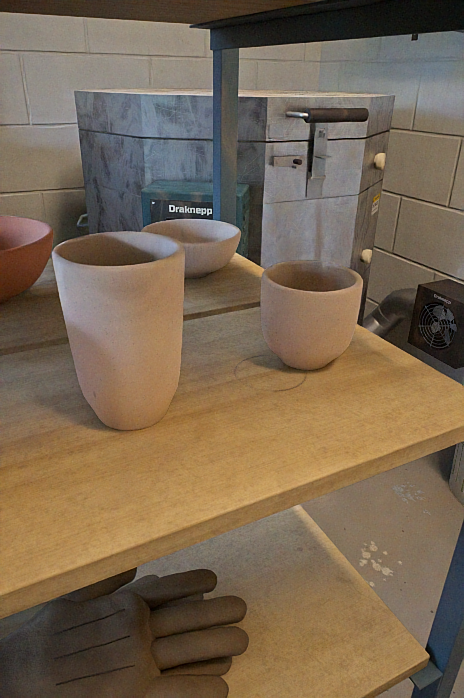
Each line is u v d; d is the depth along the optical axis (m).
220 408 0.356
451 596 0.454
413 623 1.041
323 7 0.423
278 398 0.368
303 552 0.586
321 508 1.317
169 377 0.320
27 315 0.488
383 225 1.886
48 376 0.390
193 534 0.267
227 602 0.474
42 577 0.234
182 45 1.767
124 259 0.335
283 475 0.297
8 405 0.355
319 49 1.994
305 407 0.359
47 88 1.639
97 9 0.488
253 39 0.551
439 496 1.362
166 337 0.303
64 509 0.271
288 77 1.984
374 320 1.840
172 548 0.264
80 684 0.401
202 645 0.435
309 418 0.347
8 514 0.267
